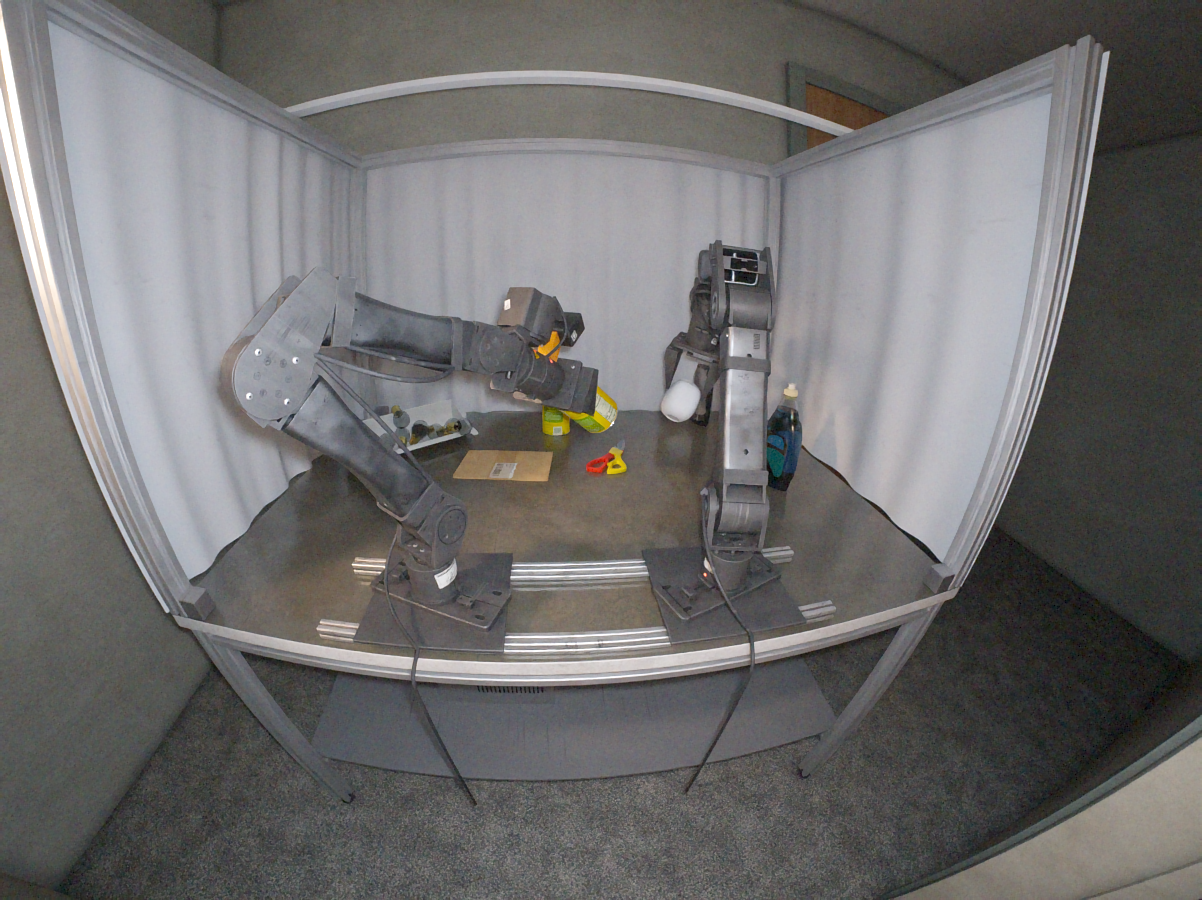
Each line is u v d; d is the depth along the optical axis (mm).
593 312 1206
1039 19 512
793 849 624
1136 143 736
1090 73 182
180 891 380
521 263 1130
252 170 529
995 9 552
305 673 1062
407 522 403
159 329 397
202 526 506
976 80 882
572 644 449
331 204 871
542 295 513
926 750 779
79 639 507
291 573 535
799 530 701
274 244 652
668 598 501
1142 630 874
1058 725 686
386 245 1061
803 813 709
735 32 899
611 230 1116
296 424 275
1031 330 347
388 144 1000
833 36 885
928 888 363
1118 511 1060
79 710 461
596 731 812
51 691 412
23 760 318
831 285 900
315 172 746
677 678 956
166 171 333
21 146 142
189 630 900
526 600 542
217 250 494
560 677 478
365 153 1000
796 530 702
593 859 656
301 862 527
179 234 391
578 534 695
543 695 865
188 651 873
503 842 685
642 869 629
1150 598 865
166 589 372
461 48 881
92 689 508
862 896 480
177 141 334
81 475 571
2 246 336
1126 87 552
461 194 1024
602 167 1025
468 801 779
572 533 697
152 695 682
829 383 947
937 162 471
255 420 244
